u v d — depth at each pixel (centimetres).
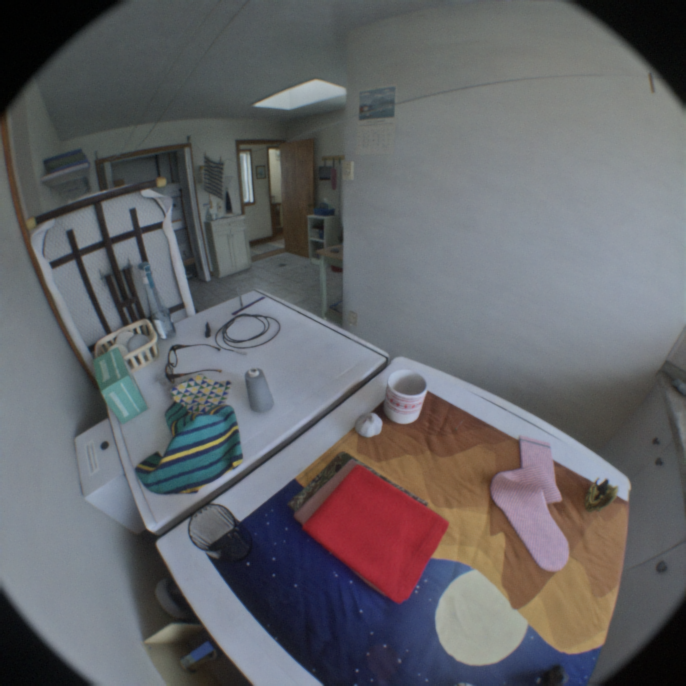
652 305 70.8
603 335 93.5
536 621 21.2
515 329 127.3
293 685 17.3
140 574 35.6
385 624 24.5
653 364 77.4
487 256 121.1
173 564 28.5
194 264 406.1
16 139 29.9
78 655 8.3
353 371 67.6
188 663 20.5
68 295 55.7
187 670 20.2
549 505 36.3
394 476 43.9
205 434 45.7
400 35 80.3
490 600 25.5
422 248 144.8
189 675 19.8
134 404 50.5
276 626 23.7
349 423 53.5
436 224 131.8
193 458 42.5
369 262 176.0
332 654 21.1
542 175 83.8
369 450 48.3
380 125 120.1
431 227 134.6
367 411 56.2
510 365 137.8
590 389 107.0
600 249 80.5
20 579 9.1
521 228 102.6
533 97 66.5
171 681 15.8
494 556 30.9
